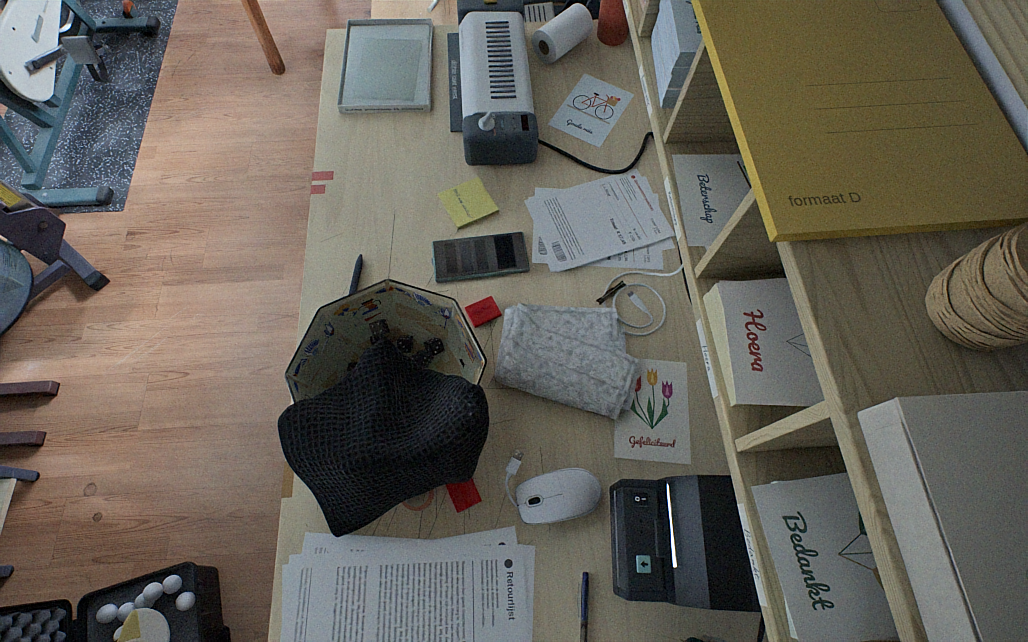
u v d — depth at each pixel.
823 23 0.373
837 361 0.282
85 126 2.047
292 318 1.750
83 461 1.559
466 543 0.652
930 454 0.233
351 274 0.799
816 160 0.324
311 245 0.818
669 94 0.516
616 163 0.890
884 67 0.357
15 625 1.142
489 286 0.794
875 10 0.379
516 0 0.937
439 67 0.972
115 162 1.981
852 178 0.319
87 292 1.778
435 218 0.841
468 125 0.822
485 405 0.594
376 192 0.860
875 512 0.253
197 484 1.538
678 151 0.512
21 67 1.752
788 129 0.334
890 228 0.308
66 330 1.722
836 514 0.364
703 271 0.445
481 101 0.843
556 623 0.620
